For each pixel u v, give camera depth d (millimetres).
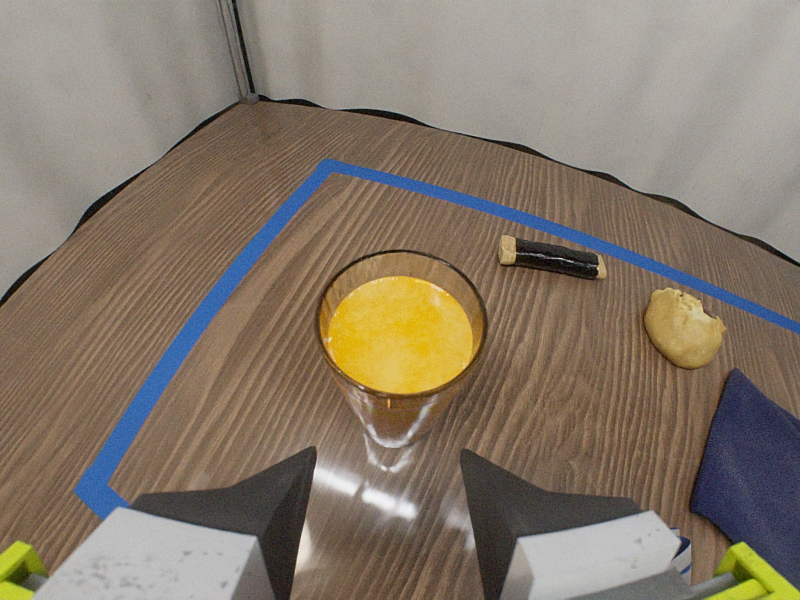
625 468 219
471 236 363
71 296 284
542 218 391
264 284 311
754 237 438
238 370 257
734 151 349
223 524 60
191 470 204
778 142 298
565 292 324
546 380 266
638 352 284
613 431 238
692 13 262
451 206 392
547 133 462
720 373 269
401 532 193
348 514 199
